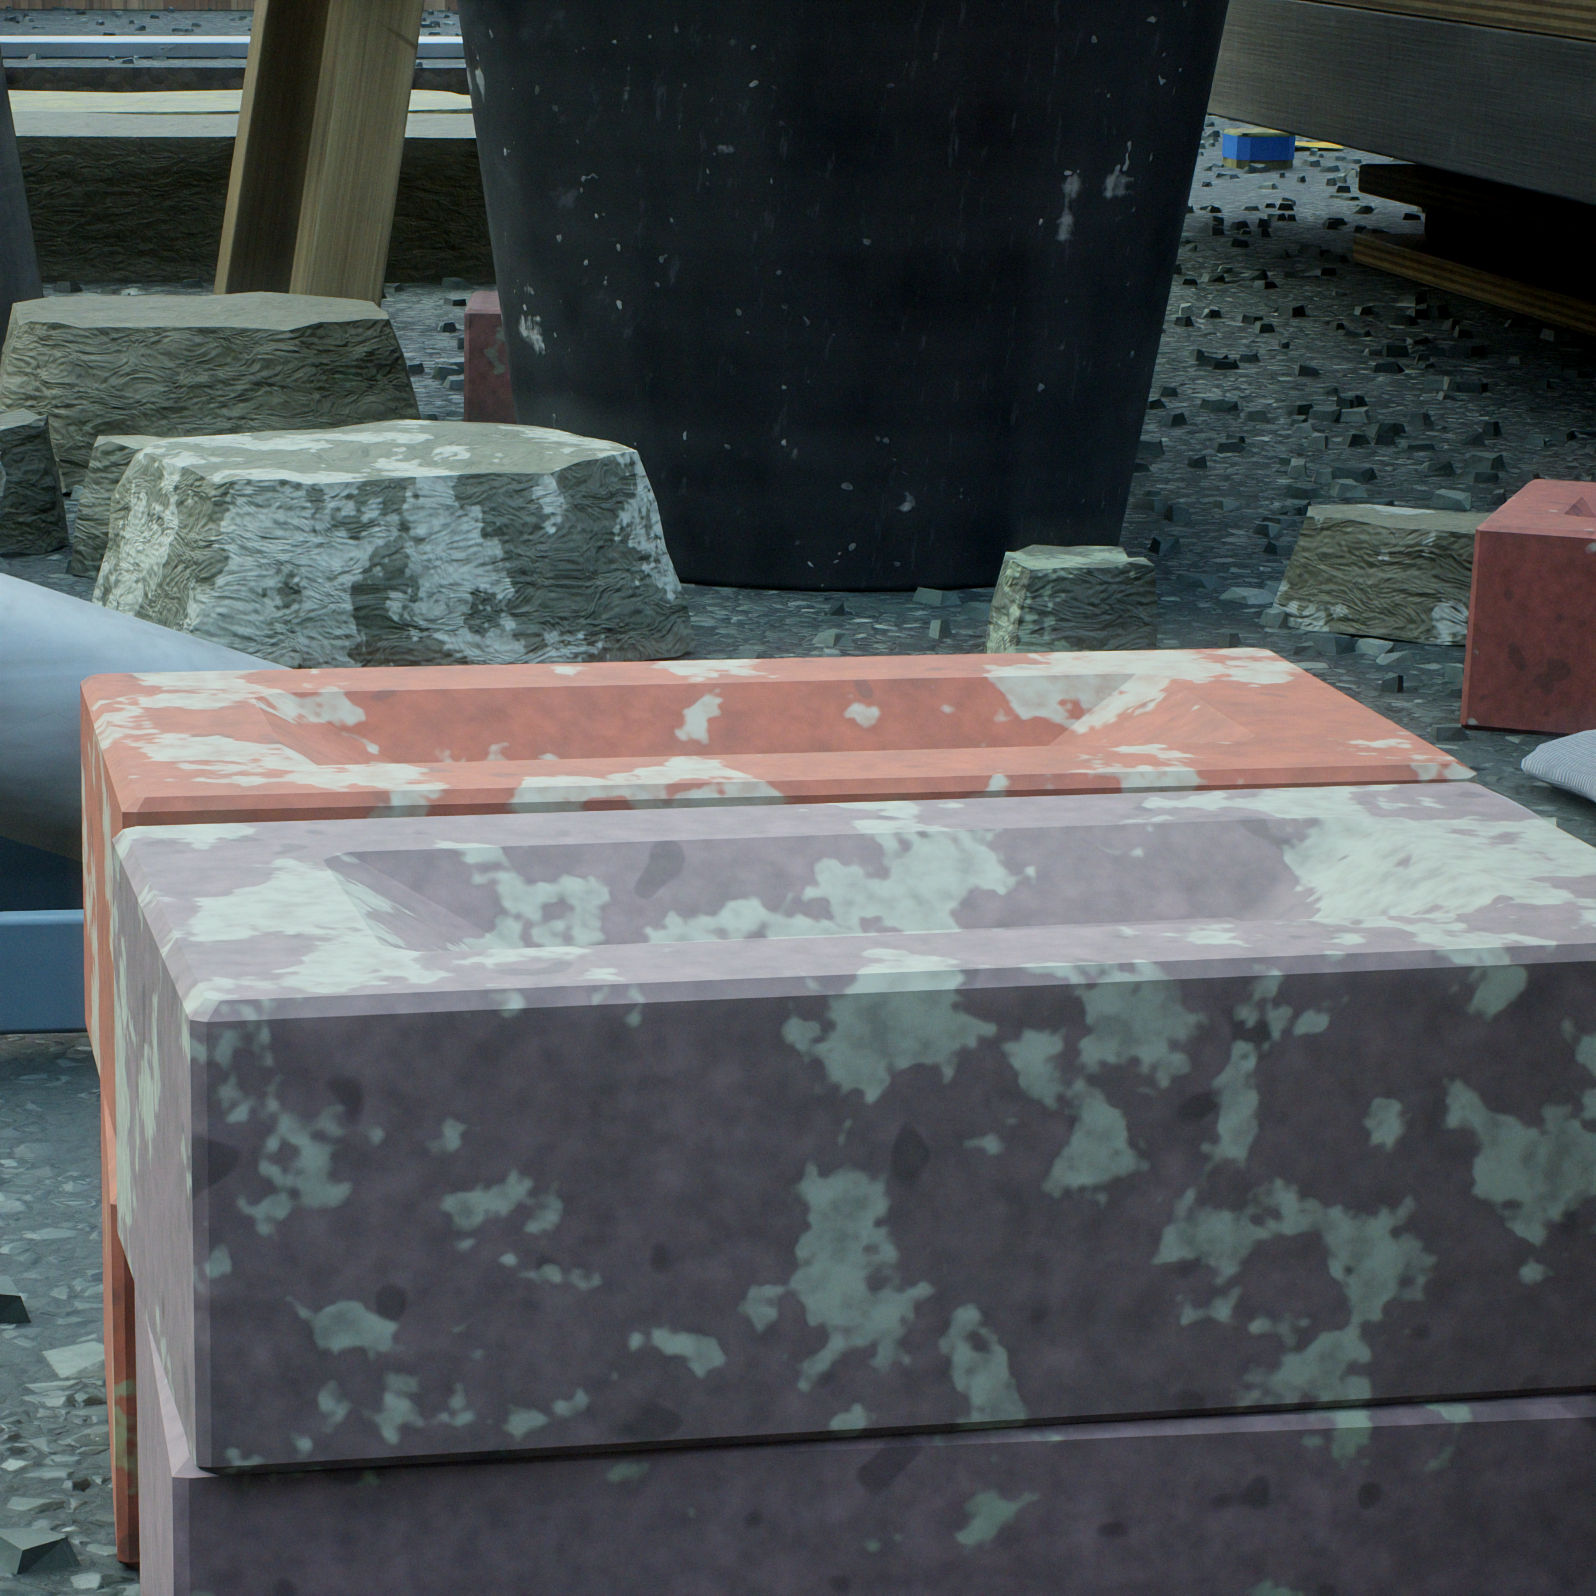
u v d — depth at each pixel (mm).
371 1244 565
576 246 1572
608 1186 569
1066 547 1471
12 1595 695
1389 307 2500
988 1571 596
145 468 1425
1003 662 777
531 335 1616
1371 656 1474
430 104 2974
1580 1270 600
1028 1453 592
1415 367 2234
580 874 636
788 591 1583
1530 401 2111
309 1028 555
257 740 707
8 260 2003
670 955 578
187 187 2555
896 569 1580
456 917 629
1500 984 586
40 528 1642
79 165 2550
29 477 1637
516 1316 572
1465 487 1842
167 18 5564
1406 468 1893
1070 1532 596
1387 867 642
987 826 652
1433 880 630
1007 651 1445
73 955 982
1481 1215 595
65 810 1006
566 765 691
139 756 694
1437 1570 605
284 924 591
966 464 1569
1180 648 1484
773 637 1496
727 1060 567
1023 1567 596
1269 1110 584
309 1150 560
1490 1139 592
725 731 751
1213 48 1592
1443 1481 602
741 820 655
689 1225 573
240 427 1782
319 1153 560
